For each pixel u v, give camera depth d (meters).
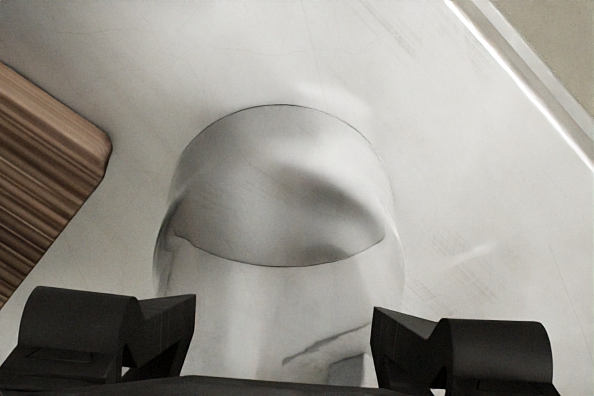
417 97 0.346
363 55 0.339
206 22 0.334
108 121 0.355
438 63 0.339
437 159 0.359
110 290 0.394
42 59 0.343
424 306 0.393
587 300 0.389
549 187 0.363
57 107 0.346
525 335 0.182
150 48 0.340
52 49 0.341
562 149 0.355
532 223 0.371
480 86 0.343
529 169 0.359
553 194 0.364
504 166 0.359
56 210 0.353
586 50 1.282
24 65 0.345
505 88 0.343
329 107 0.349
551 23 1.265
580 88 1.311
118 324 0.181
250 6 0.331
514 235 0.374
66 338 0.180
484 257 0.380
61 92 0.350
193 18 0.334
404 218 0.372
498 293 0.388
